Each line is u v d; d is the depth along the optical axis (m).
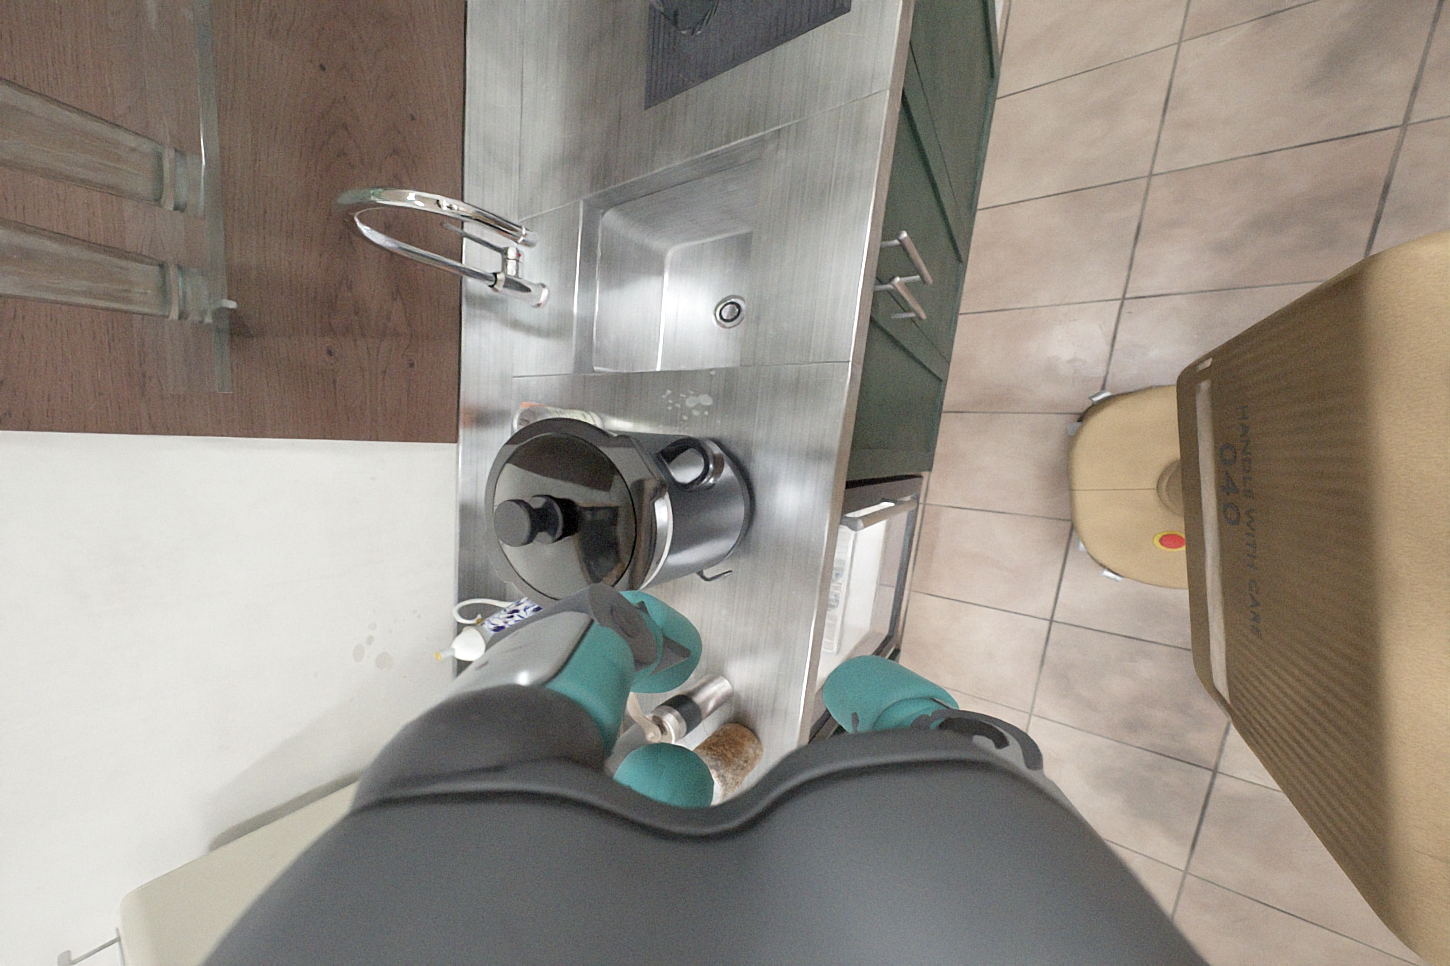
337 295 0.607
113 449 0.494
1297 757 0.237
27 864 0.494
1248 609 0.281
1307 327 0.204
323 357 0.606
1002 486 1.190
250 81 0.514
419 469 0.746
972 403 1.215
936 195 0.793
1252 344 0.254
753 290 0.546
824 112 0.486
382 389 0.666
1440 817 0.167
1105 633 1.095
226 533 0.576
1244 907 0.996
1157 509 0.835
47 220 0.427
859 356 0.505
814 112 0.492
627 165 0.641
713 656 0.616
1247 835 0.986
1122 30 1.008
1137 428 0.842
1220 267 0.951
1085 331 1.077
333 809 0.643
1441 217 0.801
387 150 0.625
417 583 0.773
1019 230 1.134
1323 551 0.203
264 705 0.635
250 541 0.595
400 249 0.586
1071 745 1.147
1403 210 0.822
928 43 0.634
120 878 0.551
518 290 0.715
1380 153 0.832
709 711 0.558
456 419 0.757
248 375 0.552
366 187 0.451
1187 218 0.972
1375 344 0.170
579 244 0.707
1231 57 0.923
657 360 0.887
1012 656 1.204
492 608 0.866
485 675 0.059
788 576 0.546
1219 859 1.012
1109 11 1.017
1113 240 1.039
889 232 0.632
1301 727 0.231
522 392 0.810
